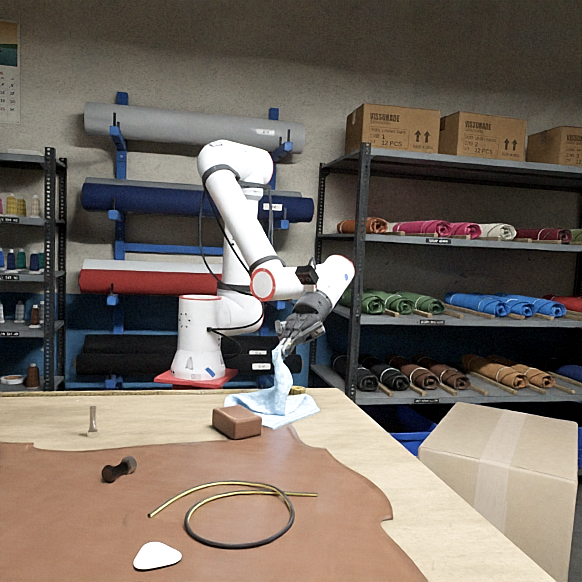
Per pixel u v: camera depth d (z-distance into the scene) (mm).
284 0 2959
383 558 630
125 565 593
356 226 2448
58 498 735
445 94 3215
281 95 3009
